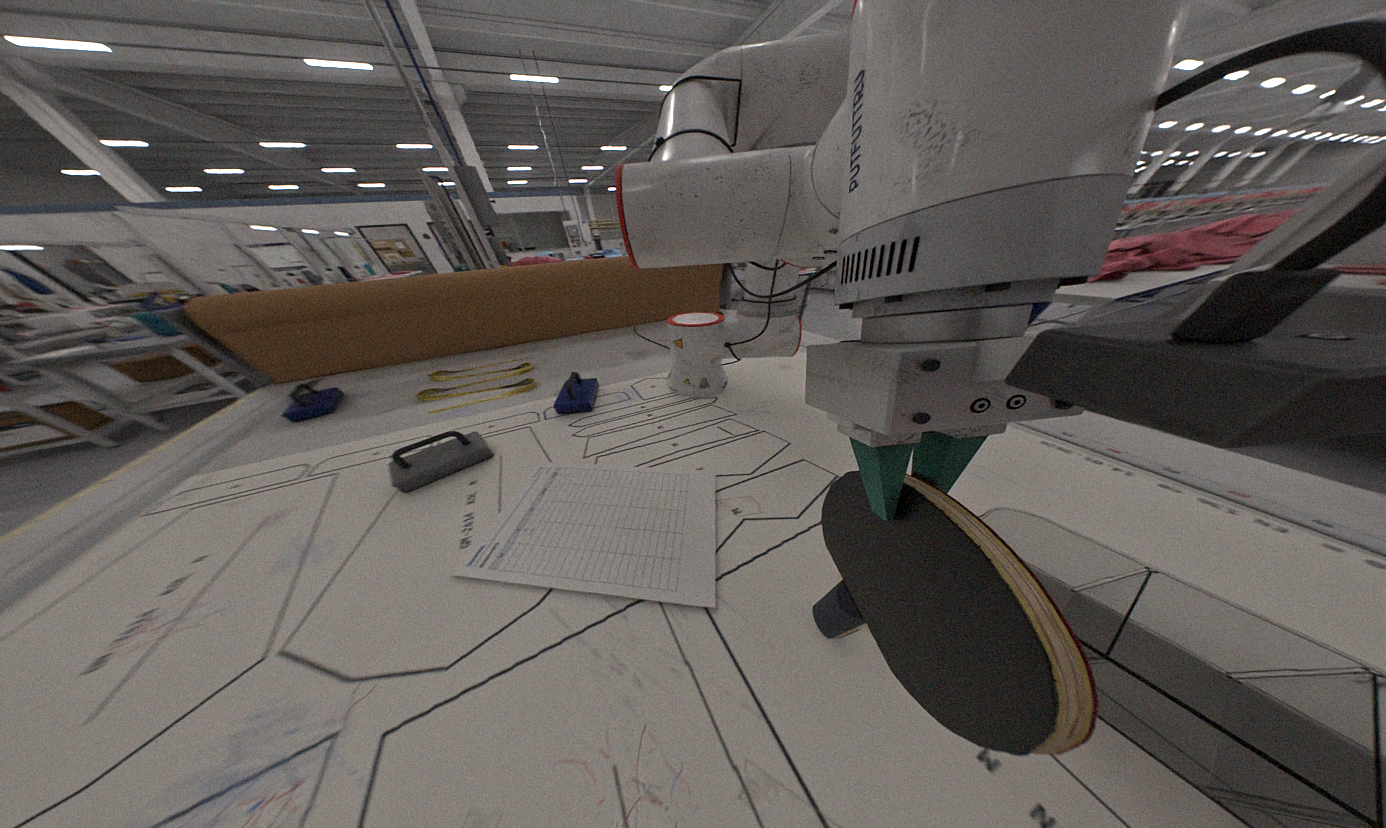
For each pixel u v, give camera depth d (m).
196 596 0.342
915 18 0.087
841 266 0.131
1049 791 0.190
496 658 0.271
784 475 0.444
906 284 0.106
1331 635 0.246
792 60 0.334
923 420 0.113
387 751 0.225
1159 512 0.352
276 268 7.598
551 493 0.439
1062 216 0.085
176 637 0.305
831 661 0.253
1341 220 0.052
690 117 0.246
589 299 1.104
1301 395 0.051
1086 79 0.075
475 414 0.671
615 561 0.340
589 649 0.272
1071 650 0.099
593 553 0.351
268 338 0.843
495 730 0.231
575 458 0.512
